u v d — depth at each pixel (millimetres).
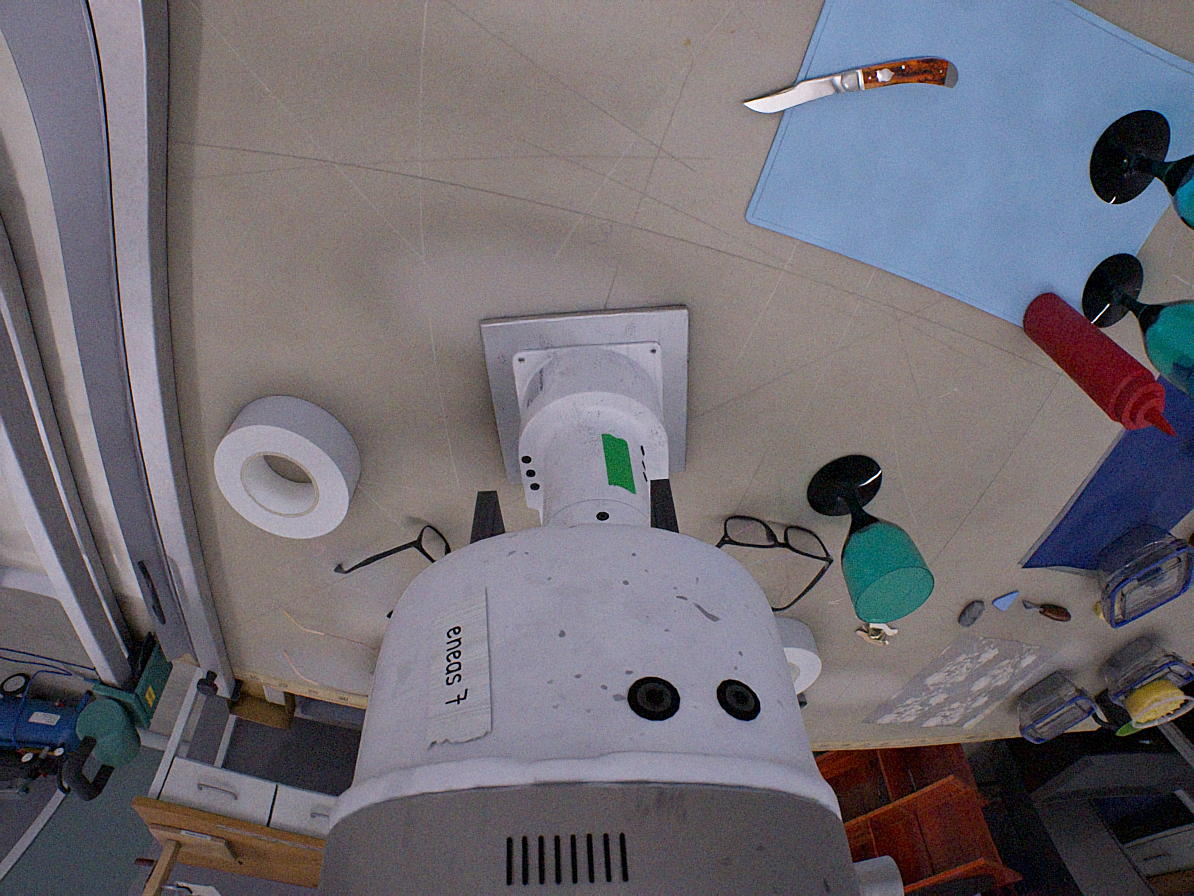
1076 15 393
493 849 55
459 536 704
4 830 2315
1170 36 405
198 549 694
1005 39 406
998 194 488
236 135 437
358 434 617
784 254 526
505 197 489
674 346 563
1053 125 446
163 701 2635
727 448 647
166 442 571
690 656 90
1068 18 394
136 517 635
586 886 51
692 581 103
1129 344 586
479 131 457
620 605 95
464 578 104
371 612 781
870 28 409
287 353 559
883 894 72
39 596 2148
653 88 443
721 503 691
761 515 705
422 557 722
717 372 594
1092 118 440
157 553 686
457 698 84
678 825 57
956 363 596
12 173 428
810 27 413
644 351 559
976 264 529
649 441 528
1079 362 478
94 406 527
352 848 61
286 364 566
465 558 109
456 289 534
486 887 51
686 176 485
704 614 97
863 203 497
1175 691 904
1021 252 521
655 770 62
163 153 428
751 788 64
